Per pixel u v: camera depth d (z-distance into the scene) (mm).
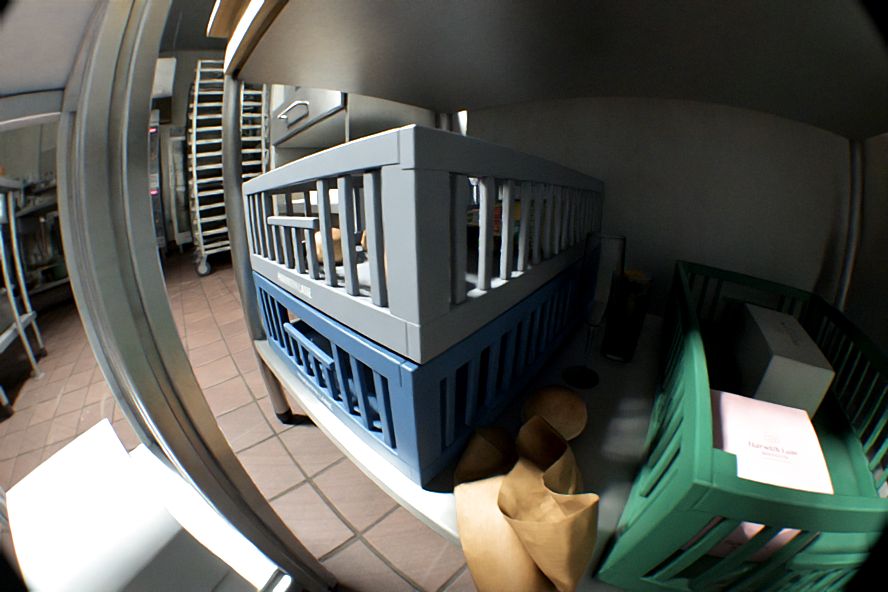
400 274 176
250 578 151
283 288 348
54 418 282
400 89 558
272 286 362
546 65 399
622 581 103
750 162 361
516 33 303
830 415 121
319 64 381
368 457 271
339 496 412
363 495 420
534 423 255
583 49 315
